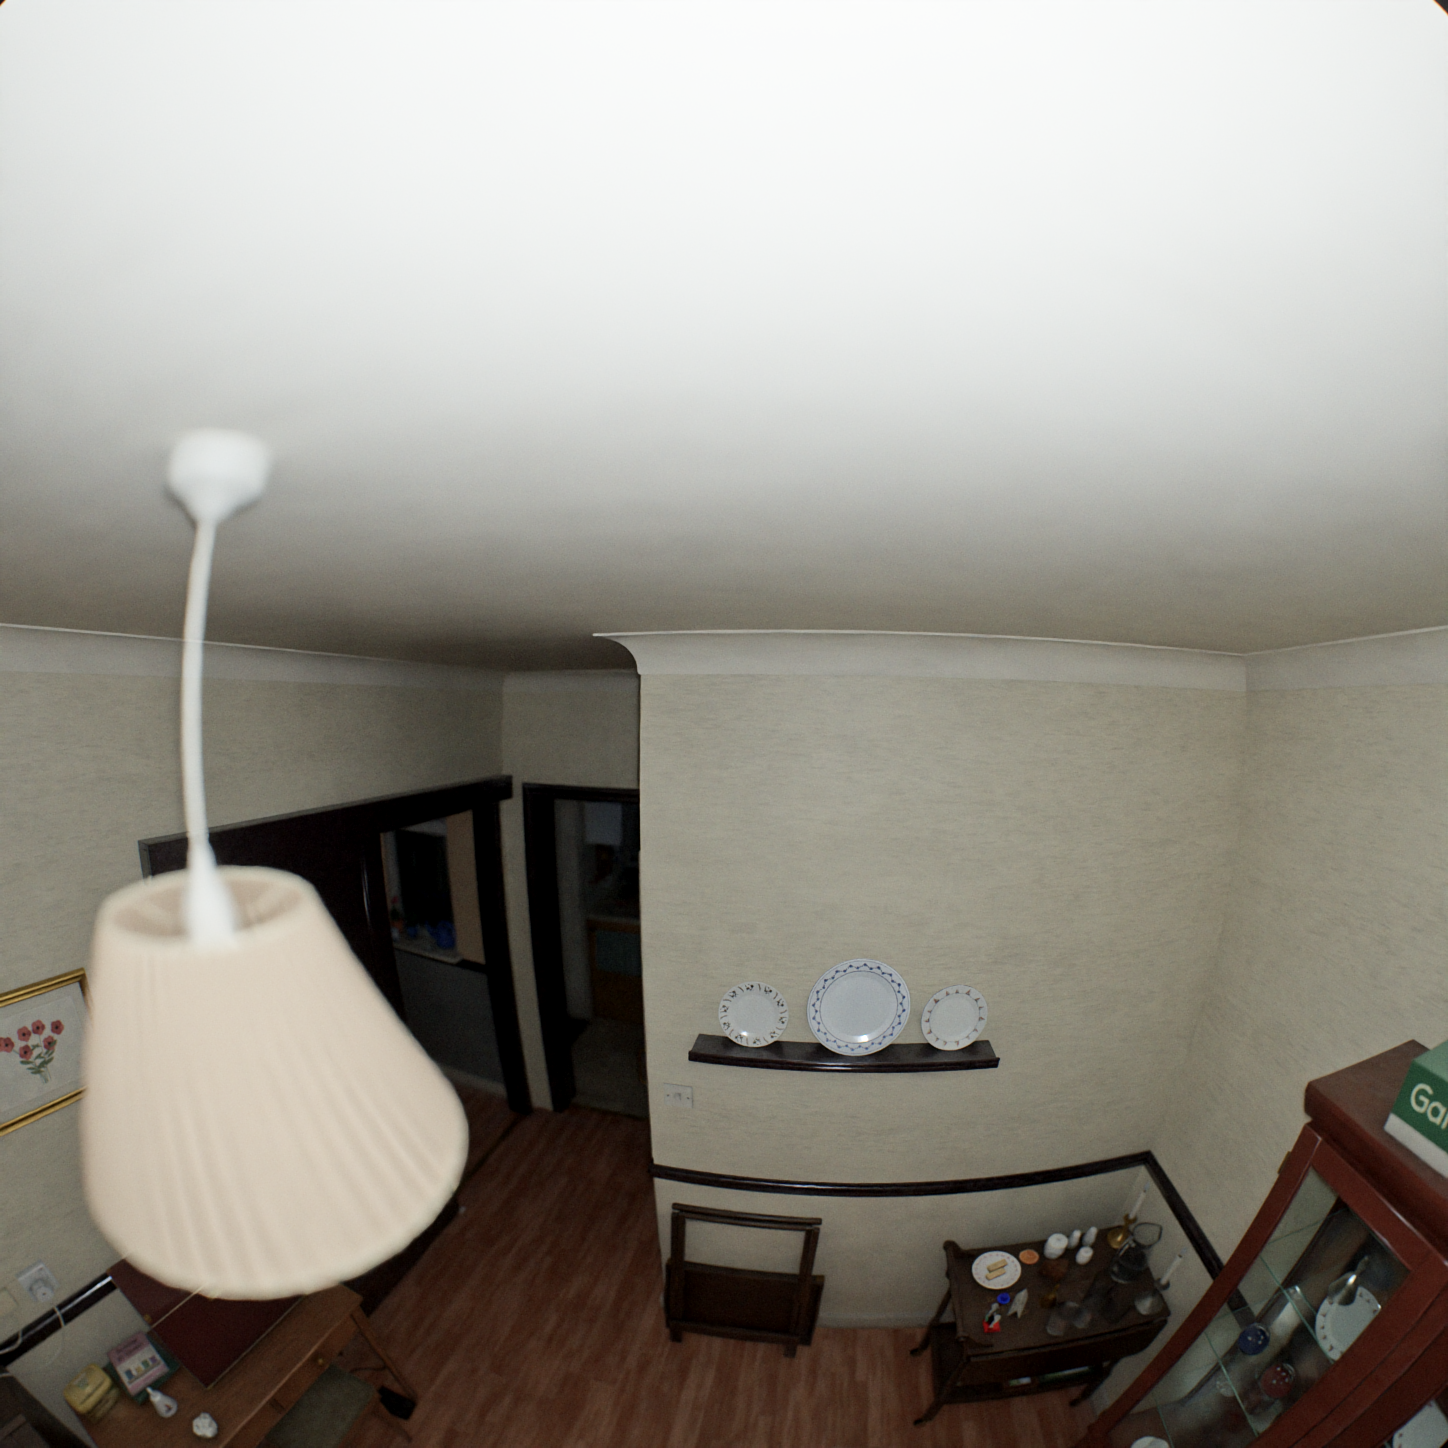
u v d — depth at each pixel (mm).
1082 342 190
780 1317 1355
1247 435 213
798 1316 1256
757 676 1374
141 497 274
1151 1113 1164
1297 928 813
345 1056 268
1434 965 384
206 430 224
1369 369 109
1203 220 92
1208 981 1139
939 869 1303
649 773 1428
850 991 1335
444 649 1611
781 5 60
